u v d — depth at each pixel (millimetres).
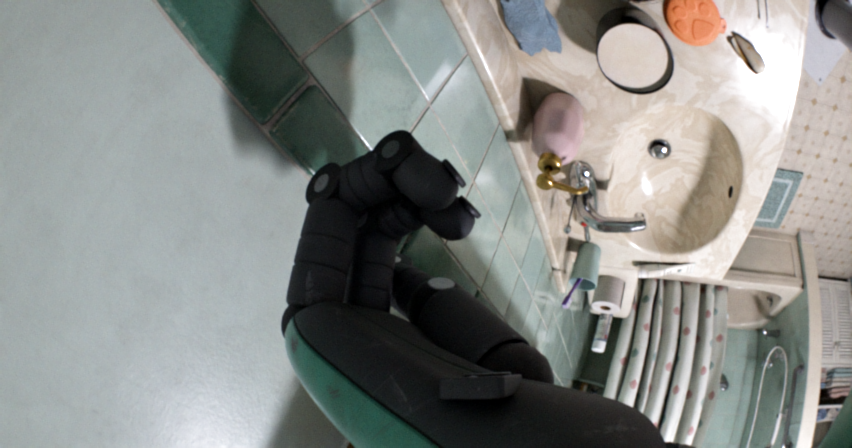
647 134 533
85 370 68
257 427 167
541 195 531
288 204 188
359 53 207
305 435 202
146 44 86
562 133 383
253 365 169
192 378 131
